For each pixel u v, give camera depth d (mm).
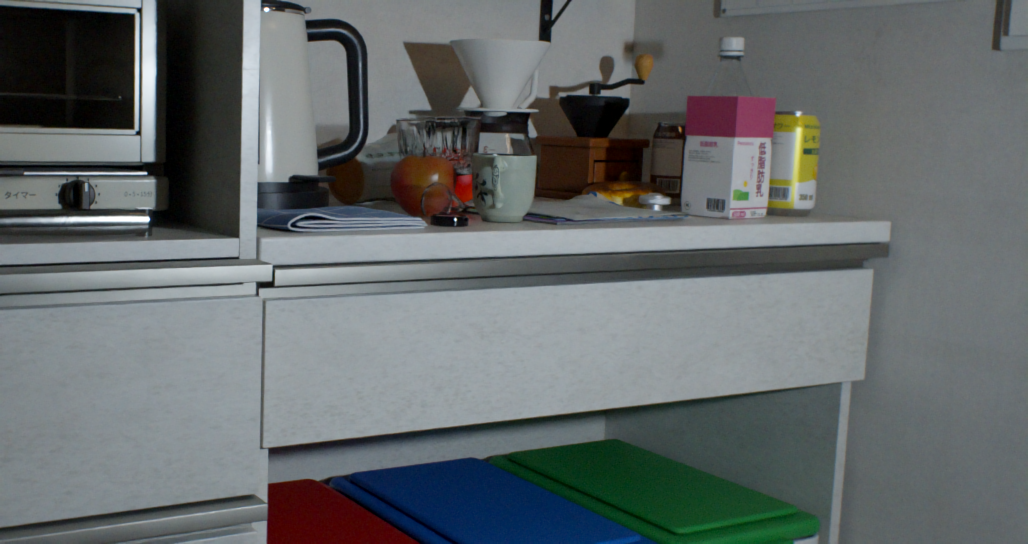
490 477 1560
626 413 1794
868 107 1440
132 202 1091
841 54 1471
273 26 1266
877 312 1440
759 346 1352
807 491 1503
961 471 1351
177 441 1007
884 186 1425
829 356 1407
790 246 1352
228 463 1031
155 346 987
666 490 1527
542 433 1784
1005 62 1288
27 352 939
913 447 1403
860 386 1465
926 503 1391
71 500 971
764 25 1575
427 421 1157
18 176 1044
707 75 1667
